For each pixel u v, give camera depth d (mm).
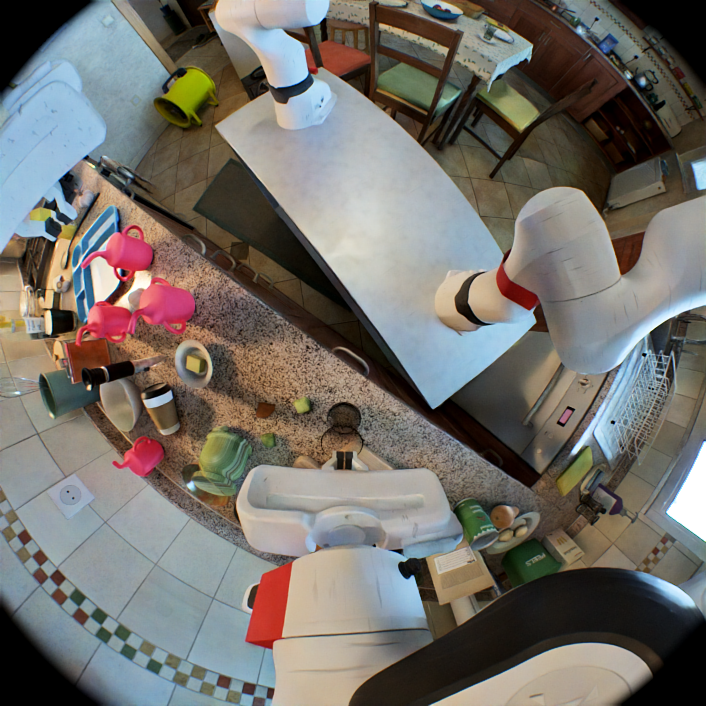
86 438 265
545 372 679
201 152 971
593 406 414
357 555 82
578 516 487
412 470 192
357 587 64
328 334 797
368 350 1253
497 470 398
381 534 131
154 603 129
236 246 1122
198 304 320
